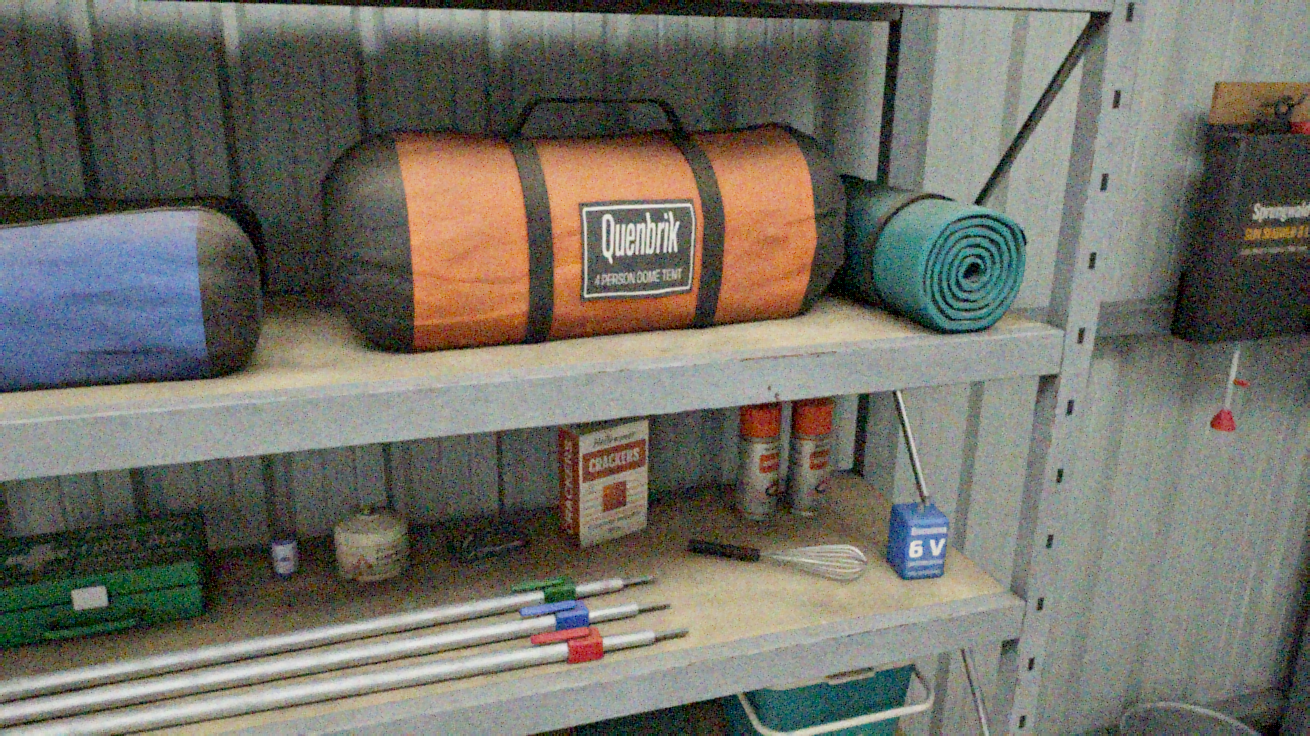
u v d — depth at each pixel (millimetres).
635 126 1641
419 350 1162
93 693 1150
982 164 1875
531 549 1549
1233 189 1873
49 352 992
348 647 1246
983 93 1831
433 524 1624
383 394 1036
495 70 1569
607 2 1446
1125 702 2497
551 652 1252
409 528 1609
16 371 993
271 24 1427
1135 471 2240
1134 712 2348
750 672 1301
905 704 2224
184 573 1322
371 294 1099
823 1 1064
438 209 1087
